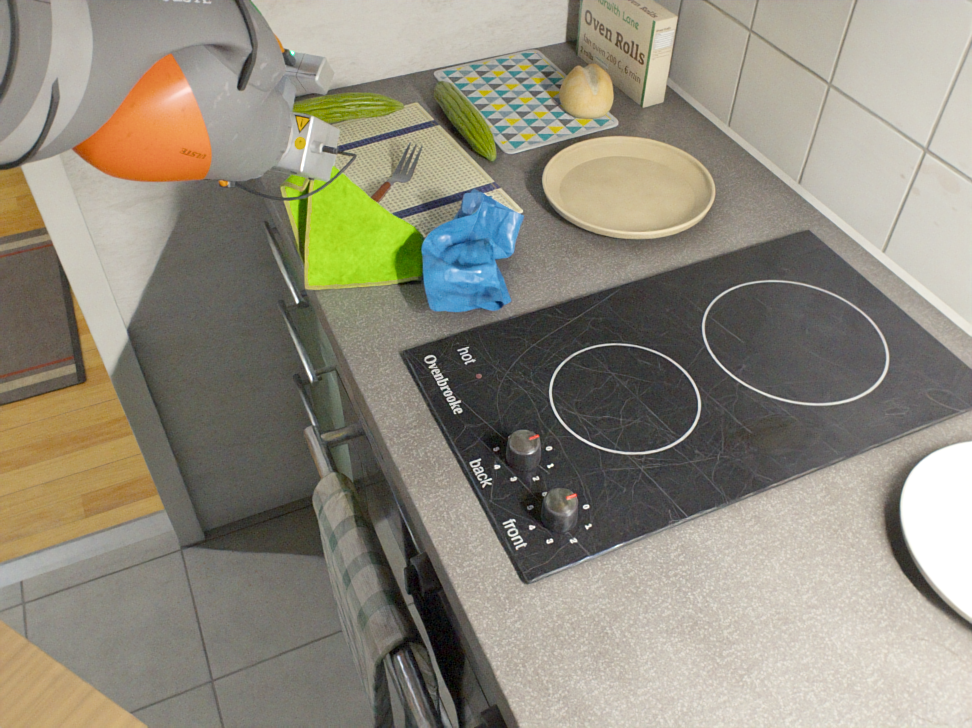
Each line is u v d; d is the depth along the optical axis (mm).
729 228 1053
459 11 1289
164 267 1369
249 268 1435
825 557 735
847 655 674
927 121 904
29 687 838
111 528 1823
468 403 845
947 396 855
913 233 963
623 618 695
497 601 704
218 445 1674
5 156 491
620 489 775
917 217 951
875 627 691
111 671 1609
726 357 891
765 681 659
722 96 1198
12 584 1733
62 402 2071
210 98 627
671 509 760
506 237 999
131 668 1614
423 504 770
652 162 1142
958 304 934
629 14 1209
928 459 780
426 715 821
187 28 560
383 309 949
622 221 1052
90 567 1761
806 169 1088
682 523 754
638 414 837
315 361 1475
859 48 958
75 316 2281
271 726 1541
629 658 671
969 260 906
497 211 995
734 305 947
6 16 415
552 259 1010
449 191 1099
